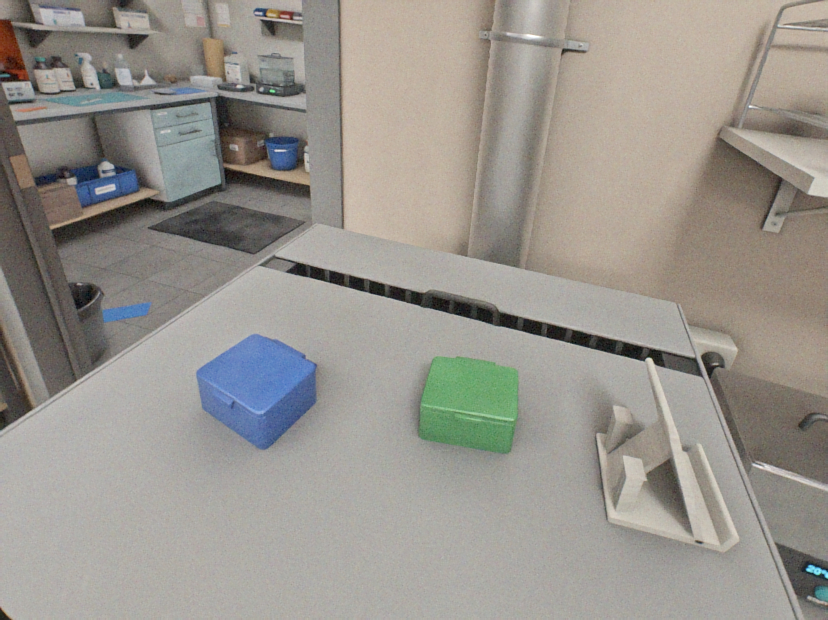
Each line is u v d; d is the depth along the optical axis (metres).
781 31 0.566
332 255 0.522
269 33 3.722
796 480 0.503
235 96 3.295
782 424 0.570
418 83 0.719
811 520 0.515
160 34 3.190
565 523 0.259
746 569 0.248
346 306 0.432
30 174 1.226
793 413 0.591
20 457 0.265
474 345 0.398
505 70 0.556
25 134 2.704
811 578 0.542
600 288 0.516
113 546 0.228
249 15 3.710
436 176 0.771
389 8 0.687
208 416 0.301
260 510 0.248
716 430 0.336
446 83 0.707
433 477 0.276
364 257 0.526
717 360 0.692
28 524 0.233
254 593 0.215
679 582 0.238
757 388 0.627
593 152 0.685
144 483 0.257
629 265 0.737
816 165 0.422
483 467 0.286
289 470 0.271
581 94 0.659
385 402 0.327
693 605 0.229
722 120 0.621
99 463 0.266
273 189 3.735
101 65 3.038
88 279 2.310
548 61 0.551
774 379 0.742
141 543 0.230
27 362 1.345
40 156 2.797
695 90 0.616
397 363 0.366
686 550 0.253
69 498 0.247
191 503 0.249
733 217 0.665
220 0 3.730
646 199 0.690
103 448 0.274
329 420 0.307
